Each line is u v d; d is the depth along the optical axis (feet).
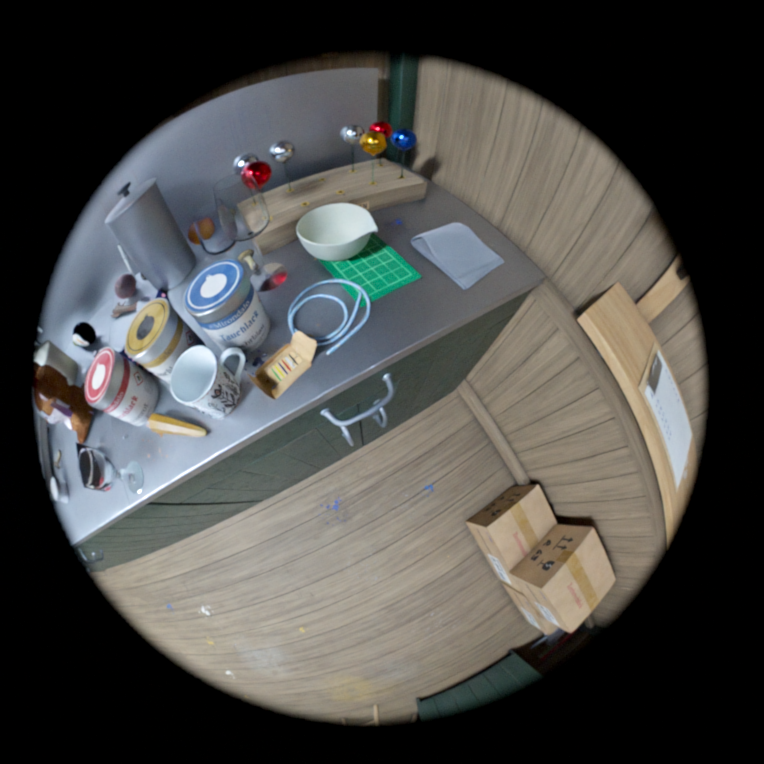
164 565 3.066
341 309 1.449
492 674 2.057
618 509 1.760
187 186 1.348
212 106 0.790
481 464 3.867
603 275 1.238
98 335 1.450
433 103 1.348
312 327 1.410
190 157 1.127
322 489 3.745
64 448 1.083
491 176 1.576
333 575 3.282
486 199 1.801
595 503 2.132
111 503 1.010
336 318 1.429
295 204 1.576
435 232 1.570
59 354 1.053
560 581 1.791
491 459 3.890
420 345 1.432
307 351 1.313
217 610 2.877
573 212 1.168
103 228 1.017
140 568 2.931
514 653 2.332
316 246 1.311
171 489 1.260
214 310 0.973
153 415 1.130
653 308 0.875
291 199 1.607
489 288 1.528
